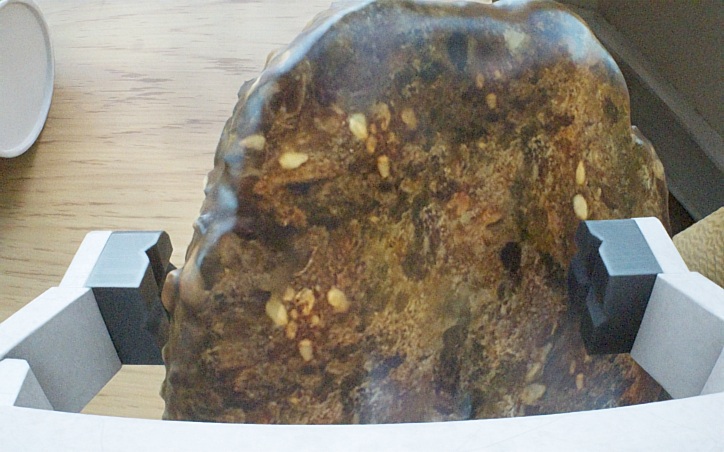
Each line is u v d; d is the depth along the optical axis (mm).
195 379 88
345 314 94
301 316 92
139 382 218
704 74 785
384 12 94
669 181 1011
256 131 88
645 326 93
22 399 71
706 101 819
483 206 106
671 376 90
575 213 112
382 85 94
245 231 87
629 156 117
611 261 91
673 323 87
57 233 232
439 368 105
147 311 93
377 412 99
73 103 248
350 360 95
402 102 96
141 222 234
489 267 107
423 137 99
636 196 119
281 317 90
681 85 846
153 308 99
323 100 90
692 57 784
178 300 90
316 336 93
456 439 57
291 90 88
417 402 103
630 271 89
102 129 244
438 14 98
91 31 258
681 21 755
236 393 89
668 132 932
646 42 850
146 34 256
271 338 90
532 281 110
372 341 96
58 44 256
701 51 760
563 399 117
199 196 236
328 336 94
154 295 97
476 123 104
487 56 102
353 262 94
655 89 886
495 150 105
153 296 96
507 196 107
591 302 98
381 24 94
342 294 94
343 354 95
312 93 89
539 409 115
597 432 56
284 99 87
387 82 94
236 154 88
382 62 94
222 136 94
